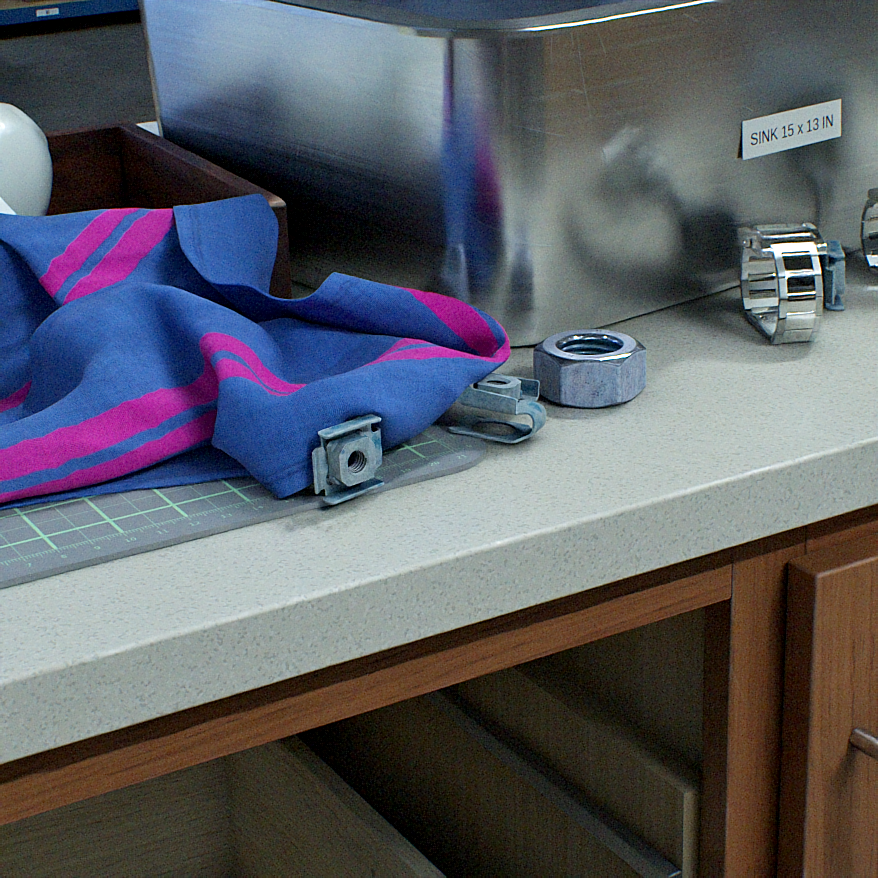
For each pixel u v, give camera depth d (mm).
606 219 907
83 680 642
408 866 1081
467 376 787
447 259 899
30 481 742
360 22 859
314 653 686
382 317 808
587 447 795
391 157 908
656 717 901
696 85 916
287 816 1224
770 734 847
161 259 881
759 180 965
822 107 976
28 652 644
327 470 745
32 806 671
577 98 872
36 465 744
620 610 781
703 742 852
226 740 704
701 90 919
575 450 792
